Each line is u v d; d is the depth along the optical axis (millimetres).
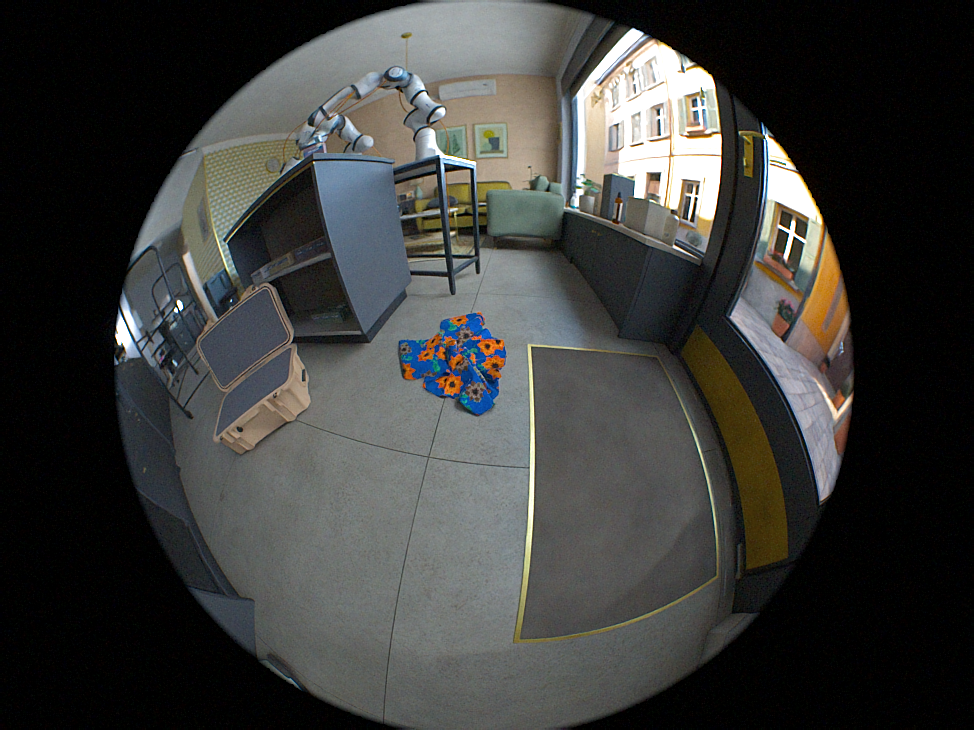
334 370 738
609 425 530
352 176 450
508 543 346
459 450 513
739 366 340
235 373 473
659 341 784
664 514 316
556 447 501
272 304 533
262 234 586
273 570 177
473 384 611
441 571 299
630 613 155
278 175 1270
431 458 497
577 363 712
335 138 1496
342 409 603
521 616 214
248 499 304
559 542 333
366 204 586
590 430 526
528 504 406
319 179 327
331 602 182
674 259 508
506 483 448
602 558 285
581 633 153
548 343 801
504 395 634
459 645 159
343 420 573
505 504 412
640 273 602
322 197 374
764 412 212
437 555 326
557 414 572
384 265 824
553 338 822
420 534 359
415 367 709
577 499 399
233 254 438
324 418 574
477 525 379
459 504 414
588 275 1160
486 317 943
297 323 884
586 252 1153
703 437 438
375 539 337
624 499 376
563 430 534
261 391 456
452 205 2186
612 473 430
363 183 520
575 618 188
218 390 650
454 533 365
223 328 387
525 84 989
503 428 555
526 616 212
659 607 132
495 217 1570
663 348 768
